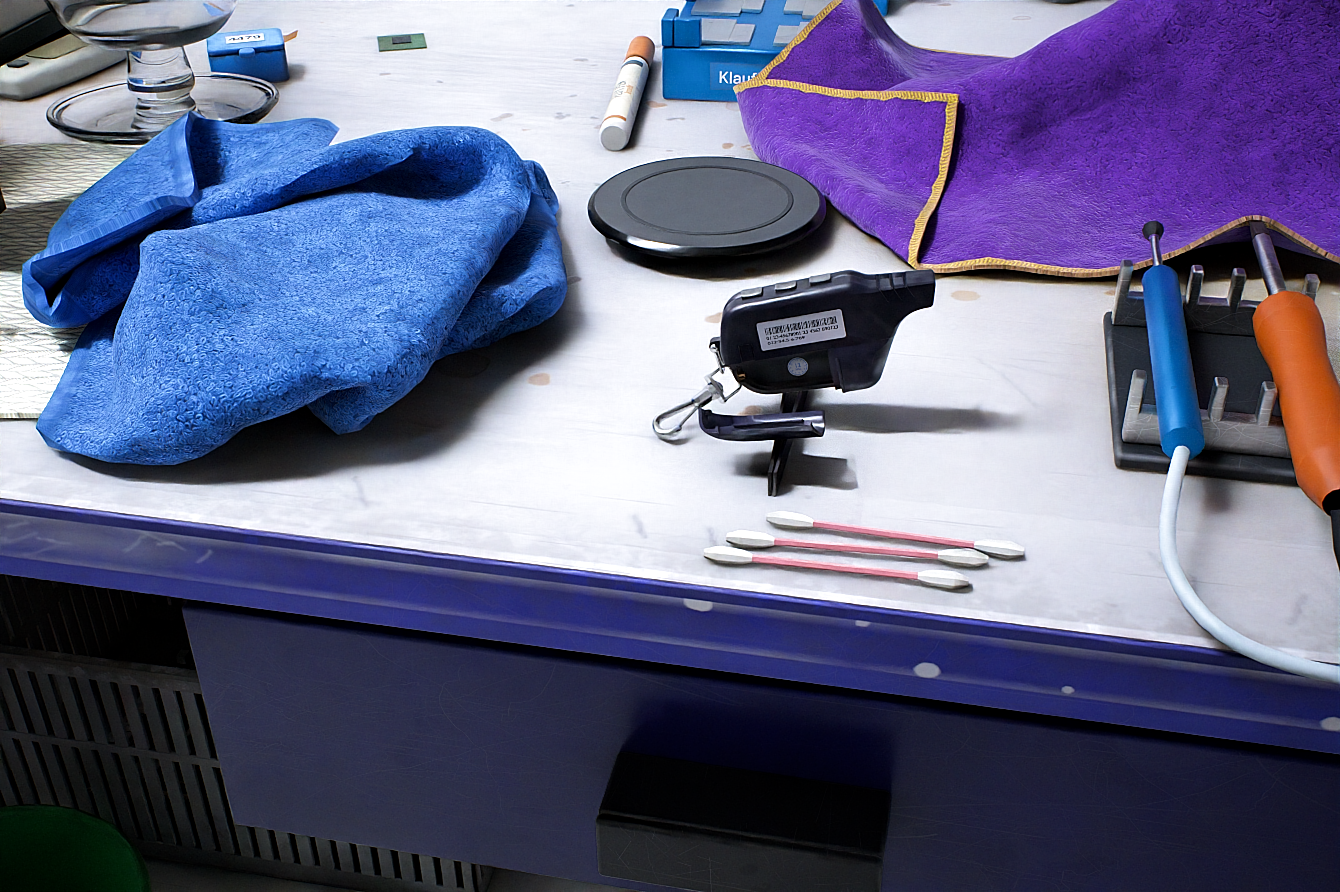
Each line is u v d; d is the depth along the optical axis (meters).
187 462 0.467
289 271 0.491
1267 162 0.595
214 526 0.438
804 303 0.455
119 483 0.458
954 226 0.596
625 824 0.483
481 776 0.534
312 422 0.487
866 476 0.455
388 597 0.437
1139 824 0.478
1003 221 0.589
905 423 0.481
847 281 0.453
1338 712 0.385
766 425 0.441
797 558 0.420
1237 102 0.596
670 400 0.496
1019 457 0.463
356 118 0.732
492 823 0.547
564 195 0.646
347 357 0.450
